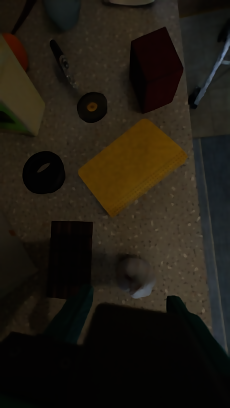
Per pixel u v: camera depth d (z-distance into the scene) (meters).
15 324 0.227
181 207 0.212
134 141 0.219
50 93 0.272
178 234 0.208
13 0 0.317
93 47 0.271
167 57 0.189
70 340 0.083
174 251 0.206
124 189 0.208
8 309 0.232
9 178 0.262
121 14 0.271
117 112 0.247
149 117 0.237
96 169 0.223
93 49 0.270
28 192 0.253
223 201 1.025
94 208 0.232
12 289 0.227
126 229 0.220
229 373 0.063
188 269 0.201
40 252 0.236
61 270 0.221
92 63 0.267
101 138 0.245
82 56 0.272
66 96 0.266
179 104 0.232
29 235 0.242
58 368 0.050
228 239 0.990
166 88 0.205
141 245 0.214
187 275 0.200
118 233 0.221
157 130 0.215
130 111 0.243
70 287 0.216
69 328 0.085
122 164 0.216
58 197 0.243
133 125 0.240
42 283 0.229
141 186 0.205
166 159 0.204
